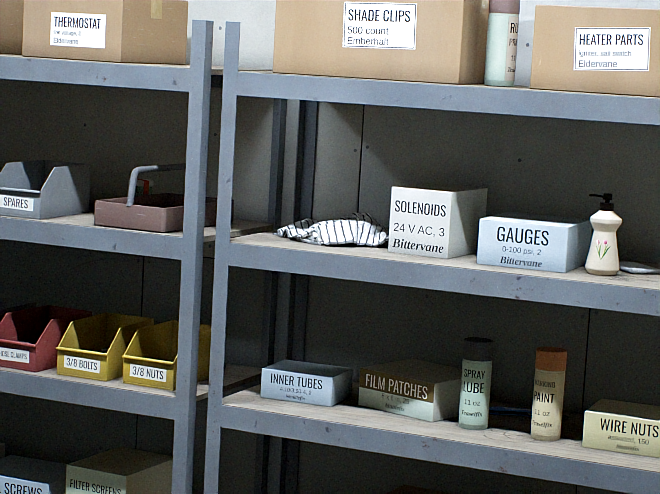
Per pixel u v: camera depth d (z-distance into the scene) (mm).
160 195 4231
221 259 3813
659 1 3801
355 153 4144
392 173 4108
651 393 3891
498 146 3990
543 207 3958
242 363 4329
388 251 3778
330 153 4172
